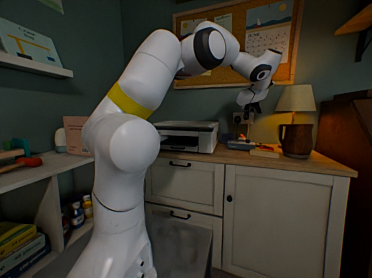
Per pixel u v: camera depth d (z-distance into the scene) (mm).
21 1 768
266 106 1108
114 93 331
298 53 1008
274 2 1002
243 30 1076
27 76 784
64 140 821
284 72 1035
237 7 1069
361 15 761
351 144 740
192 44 385
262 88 772
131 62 337
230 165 776
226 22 1102
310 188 685
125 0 1336
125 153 232
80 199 880
